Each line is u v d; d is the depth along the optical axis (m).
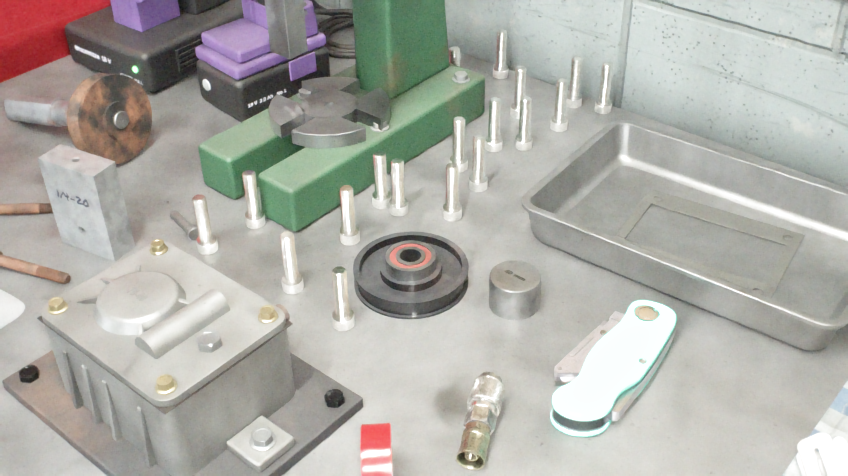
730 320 0.745
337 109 0.897
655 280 0.763
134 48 1.028
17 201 0.890
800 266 0.790
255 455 0.622
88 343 0.618
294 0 0.804
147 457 0.620
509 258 0.811
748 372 0.700
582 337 0.732
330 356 0.720
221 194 0.894
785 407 0.672
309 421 0.655
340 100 0.911
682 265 0.735
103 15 1.097
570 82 1.001
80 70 1.099
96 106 0.898
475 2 1.084
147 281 0.652
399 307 0.748
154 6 1.060
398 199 0.853
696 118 0.968
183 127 0.993
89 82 0.905
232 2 1.121
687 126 0.979
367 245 0.801
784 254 0.801
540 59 1.062
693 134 0.967
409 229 0.846
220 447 0.630
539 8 1.030
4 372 0.712
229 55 0.971
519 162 0.930
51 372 0.697
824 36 0.844
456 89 0.955
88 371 0.630
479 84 0.974
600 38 0.998
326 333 0.740
